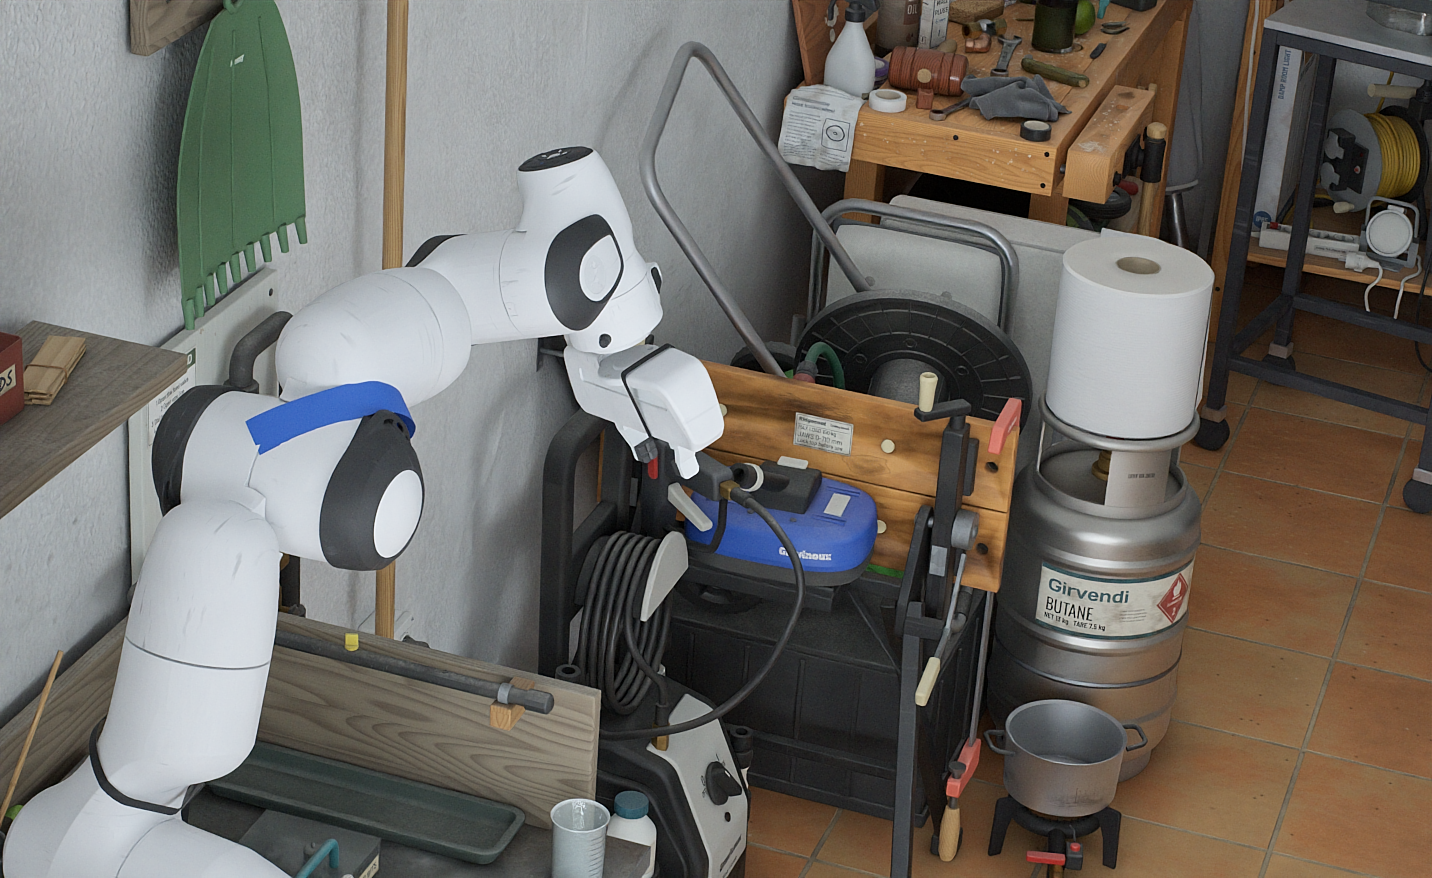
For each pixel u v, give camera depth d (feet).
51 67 9.037
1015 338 16.269
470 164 12.479
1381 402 18.683
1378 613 17.615
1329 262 20.581
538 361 13.732
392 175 11.170
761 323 17.308
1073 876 14.928
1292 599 17.690
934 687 14.885
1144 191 16.578
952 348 15.157
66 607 9.849
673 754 13.260
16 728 9.434
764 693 15.226
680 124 15.094
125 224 9.700
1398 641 17.328
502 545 13.802
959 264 15.936
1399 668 17.045
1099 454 15.307
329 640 9.860
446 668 9.749
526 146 13.043
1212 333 20.954
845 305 15.100
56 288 9.339
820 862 14.889
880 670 14.949
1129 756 15.594
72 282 9.428
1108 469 15.265
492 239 8.540
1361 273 20.444
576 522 14.782
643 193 14.753
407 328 7.630
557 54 13.196
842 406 13.788
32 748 9.538
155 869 7.316
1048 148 16.055
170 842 7.372
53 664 8.921
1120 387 14.732
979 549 13.910
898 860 13.601
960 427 13.437
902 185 19.974
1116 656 15.261
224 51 9.804
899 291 15.011
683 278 15.696
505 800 9.885
